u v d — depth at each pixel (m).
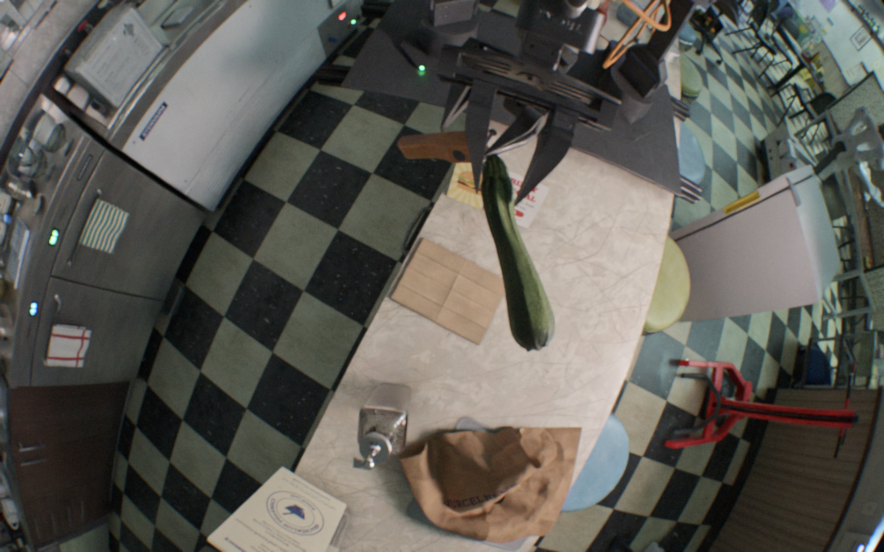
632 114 0.574
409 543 0.484
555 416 0.538
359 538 0.484
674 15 0.320
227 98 1.034
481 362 0.558
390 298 0.578
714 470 1.143
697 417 1.221
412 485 0.480
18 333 0.409
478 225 0.607
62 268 0.587
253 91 1.148
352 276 1.354
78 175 0.555
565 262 0.595
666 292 0.924
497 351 0.562
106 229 0.710
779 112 1.764
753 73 1.853
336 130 1.494
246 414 1.224
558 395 0.546
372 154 1.467
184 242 1.187
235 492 1.140
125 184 0.761
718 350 1.292
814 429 0.668
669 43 0.378
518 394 0.547
